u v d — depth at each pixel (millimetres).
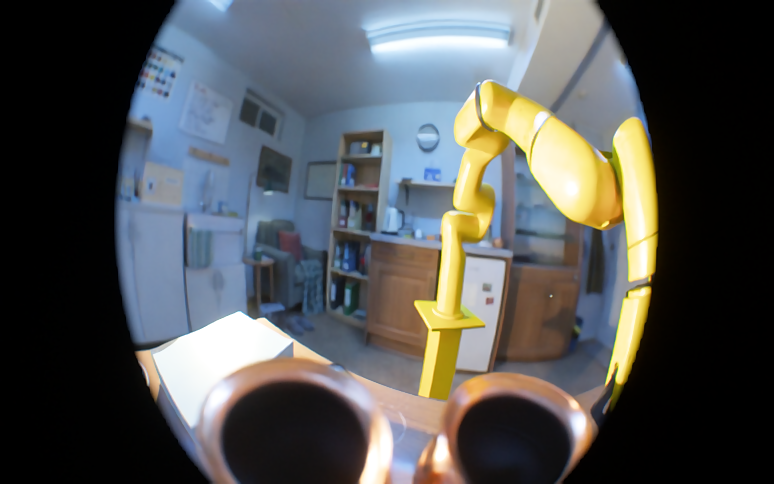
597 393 103
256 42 1165
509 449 93
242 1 709
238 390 74
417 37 1176
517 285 1330
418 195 2068
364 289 2200
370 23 1154
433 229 1993
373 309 1579
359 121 2384
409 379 1222
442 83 1722
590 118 1151
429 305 693
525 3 633
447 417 86
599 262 1180
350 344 1593
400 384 1164
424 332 1420
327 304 2055
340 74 1762
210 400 51
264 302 1931
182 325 696
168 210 647
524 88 1152
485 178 1828
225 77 1283
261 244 1933
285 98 2141
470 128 369
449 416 87
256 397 90
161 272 574
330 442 119
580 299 1305
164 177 607
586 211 110
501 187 1758
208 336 177
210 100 1175
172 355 95
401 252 1531
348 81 1874
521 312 1301
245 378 84
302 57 1482
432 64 1501
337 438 121
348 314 1967
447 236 614
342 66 1645
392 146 2184
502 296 1267
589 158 100
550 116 157
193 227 876
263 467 72
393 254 1552
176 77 698
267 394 100
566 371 906
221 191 1496
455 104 1969
